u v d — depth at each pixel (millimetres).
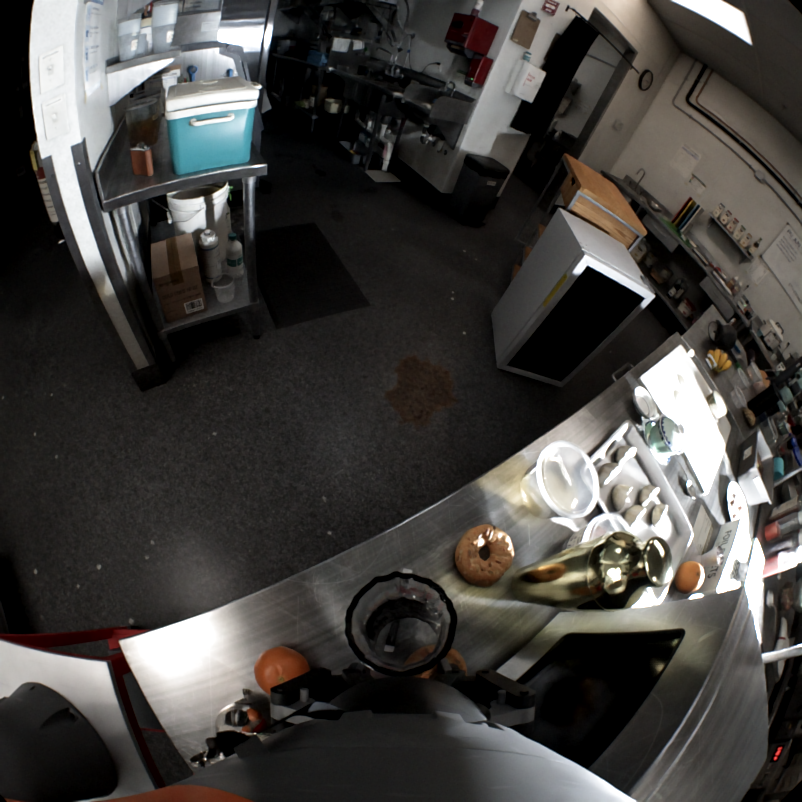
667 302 2874
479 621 384
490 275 2394
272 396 1458
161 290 1073
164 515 1071
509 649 369
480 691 150
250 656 298
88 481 1012
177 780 489
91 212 591
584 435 600
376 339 1776
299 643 323
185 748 198
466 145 2289
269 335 1618
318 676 152
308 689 130
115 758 172
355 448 1438
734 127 1528
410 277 2122
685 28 903
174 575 972
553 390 1940
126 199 667
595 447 593
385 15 1958
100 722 204
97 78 401
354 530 1258
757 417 1123
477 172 2313
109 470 1071
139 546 976
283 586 354
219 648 291
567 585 298
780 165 1246
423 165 2717
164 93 1097
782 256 1738
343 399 1544
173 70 1002
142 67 548
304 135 3195
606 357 2310
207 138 689
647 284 1269
